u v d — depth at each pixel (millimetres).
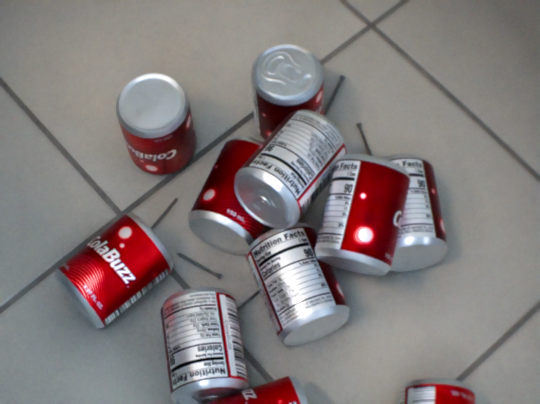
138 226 962
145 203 1046
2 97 1110
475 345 961
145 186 1053
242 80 1091
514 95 1058
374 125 1057
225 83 1091
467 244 1000
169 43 1117
